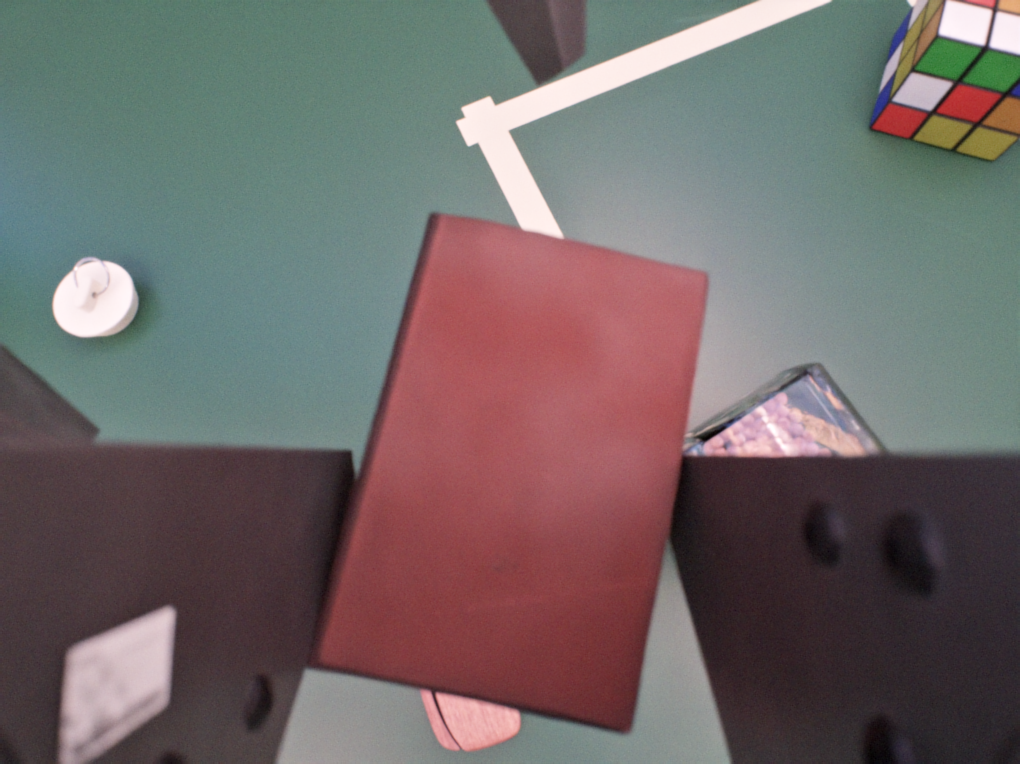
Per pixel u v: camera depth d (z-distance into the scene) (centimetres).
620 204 38.5
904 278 36.4
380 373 36.2
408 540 10.1
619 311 11.0
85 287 36.0
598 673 9.9
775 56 40.8
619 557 10.2
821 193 38.1
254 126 41.2
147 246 39.1
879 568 5.1
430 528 10.1
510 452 10.4
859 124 39.2
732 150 39.1
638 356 10.8
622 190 38.7
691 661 31.4
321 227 38.9
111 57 43.2
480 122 40.4
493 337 10.8
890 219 37.4
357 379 36.2
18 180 40.9
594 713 9.8
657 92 40.5
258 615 7.6
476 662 9.8
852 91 39.9
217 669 6.5
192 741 6.0
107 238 39.4
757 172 38.6
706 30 41.6
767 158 38.9
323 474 10.2
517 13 10.7
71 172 40.9
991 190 37.6
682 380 10.8
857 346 35.4
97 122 41.8
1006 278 36.1
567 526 10.3
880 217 37.5
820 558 5.9
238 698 7.0
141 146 41.2
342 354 36.6
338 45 42.6
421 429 10.4
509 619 10.0
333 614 9.9
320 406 35.9
